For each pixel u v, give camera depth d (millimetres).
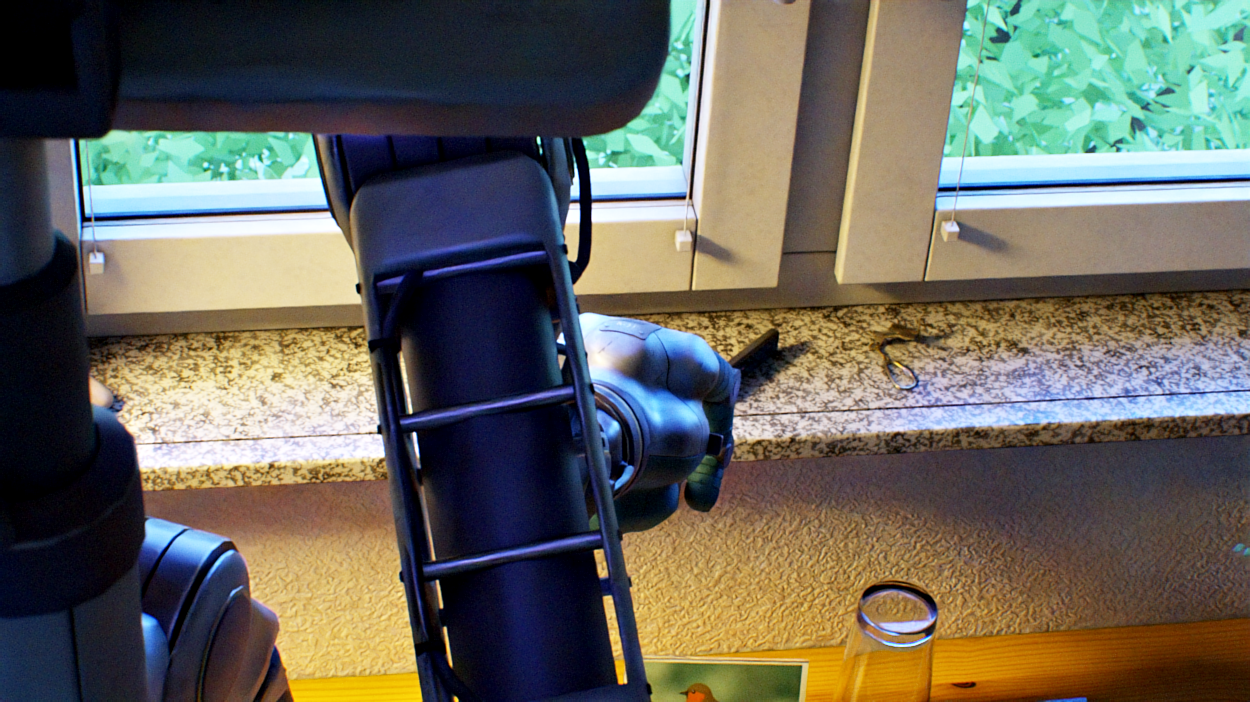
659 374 1670
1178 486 2105
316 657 2074
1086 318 2112
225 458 1897
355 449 1916
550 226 1065
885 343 2066
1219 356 2081
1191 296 2148
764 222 2009
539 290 1083
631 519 1686
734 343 2053
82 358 552
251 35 540
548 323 1080
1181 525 2134
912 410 1997
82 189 1924
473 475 1030
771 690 2005
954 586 2137
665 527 2043
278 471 1903
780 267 2041
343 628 2059
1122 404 2020
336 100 545
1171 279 2139
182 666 1192
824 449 1974
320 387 1973
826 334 2071
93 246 1925
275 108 548
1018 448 2049
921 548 2103
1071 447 2057
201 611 1201
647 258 2014
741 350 2006
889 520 2077
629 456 1602
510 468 1029
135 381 1965
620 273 2019
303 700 2064
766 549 2076
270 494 1958
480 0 547
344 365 1998
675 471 1660
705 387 1689
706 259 2024
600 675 1006
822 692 2109
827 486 2042
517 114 555
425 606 1000
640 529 1711
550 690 991
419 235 1061
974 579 2136
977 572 2131
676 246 1997
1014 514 2095
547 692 990
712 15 1900
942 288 2107
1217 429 2026
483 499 1025
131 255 1936
